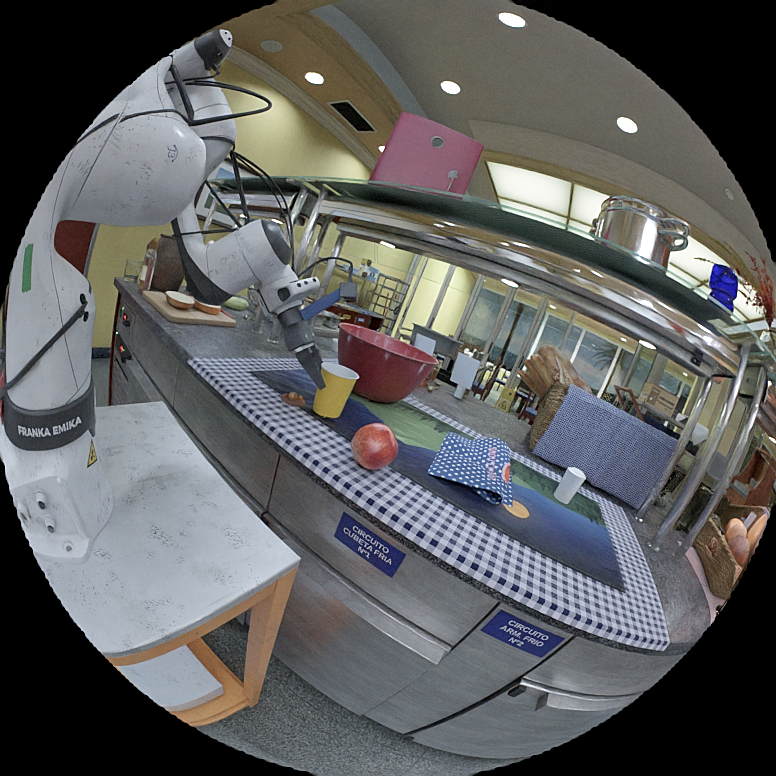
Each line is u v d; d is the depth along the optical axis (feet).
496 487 1.658
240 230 1.340
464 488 1.700
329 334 4.596
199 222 6.918
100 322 5.581
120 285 3.006
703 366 1.544
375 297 16.582
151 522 0.784
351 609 1.411
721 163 2.208
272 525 1.802
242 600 0.739
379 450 1.432
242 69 4.787
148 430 1.195
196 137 0.566
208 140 1.002
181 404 2.343
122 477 0.869
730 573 0.839
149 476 0.960
